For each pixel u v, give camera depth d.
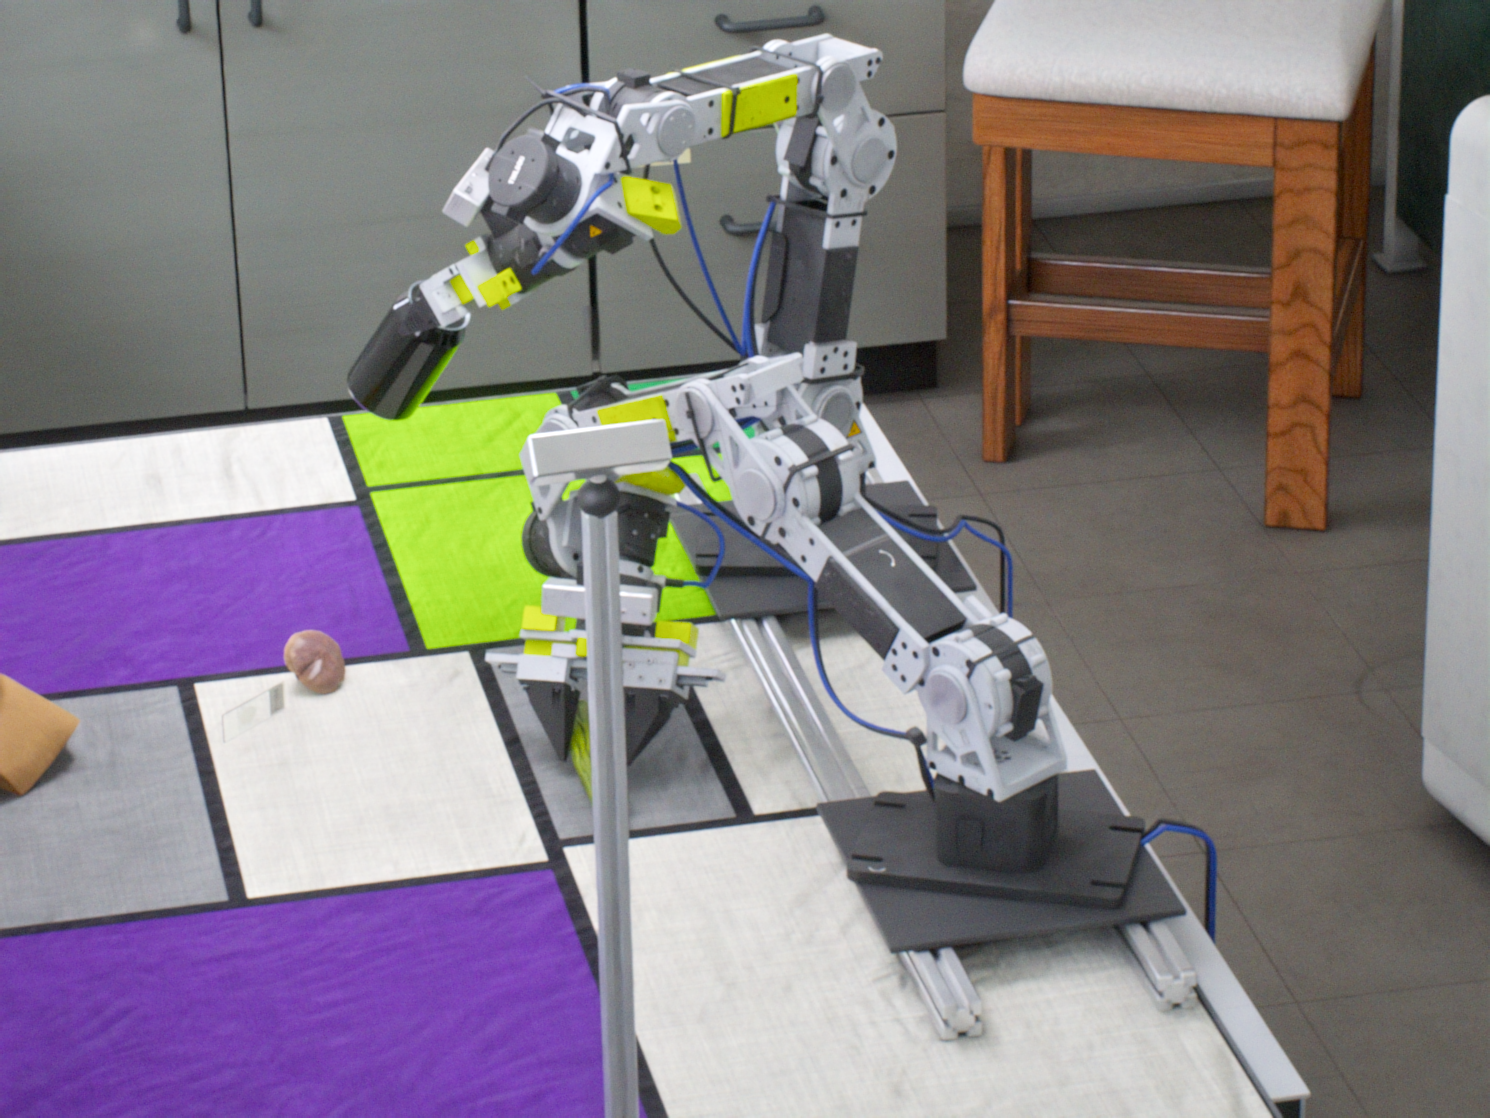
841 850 3.366
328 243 5.876
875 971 3.268
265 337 5.914
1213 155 5.540
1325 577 5.568
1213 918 3.384
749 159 5.925
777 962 3.286
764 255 5.983
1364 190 5.955
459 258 5.913
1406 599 5.501
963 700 3.264
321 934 3.353
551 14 5.801
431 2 5.769
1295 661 5.358
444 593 3.893
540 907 3.376
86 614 3.885
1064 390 6.149
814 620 3.446
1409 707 5.235
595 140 3.598
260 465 4.166
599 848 2.898
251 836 3.499
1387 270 6.494
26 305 5.843
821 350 3.744
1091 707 5.269
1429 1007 4.615
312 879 3.432
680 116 3.549
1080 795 3.430
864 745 3.597
